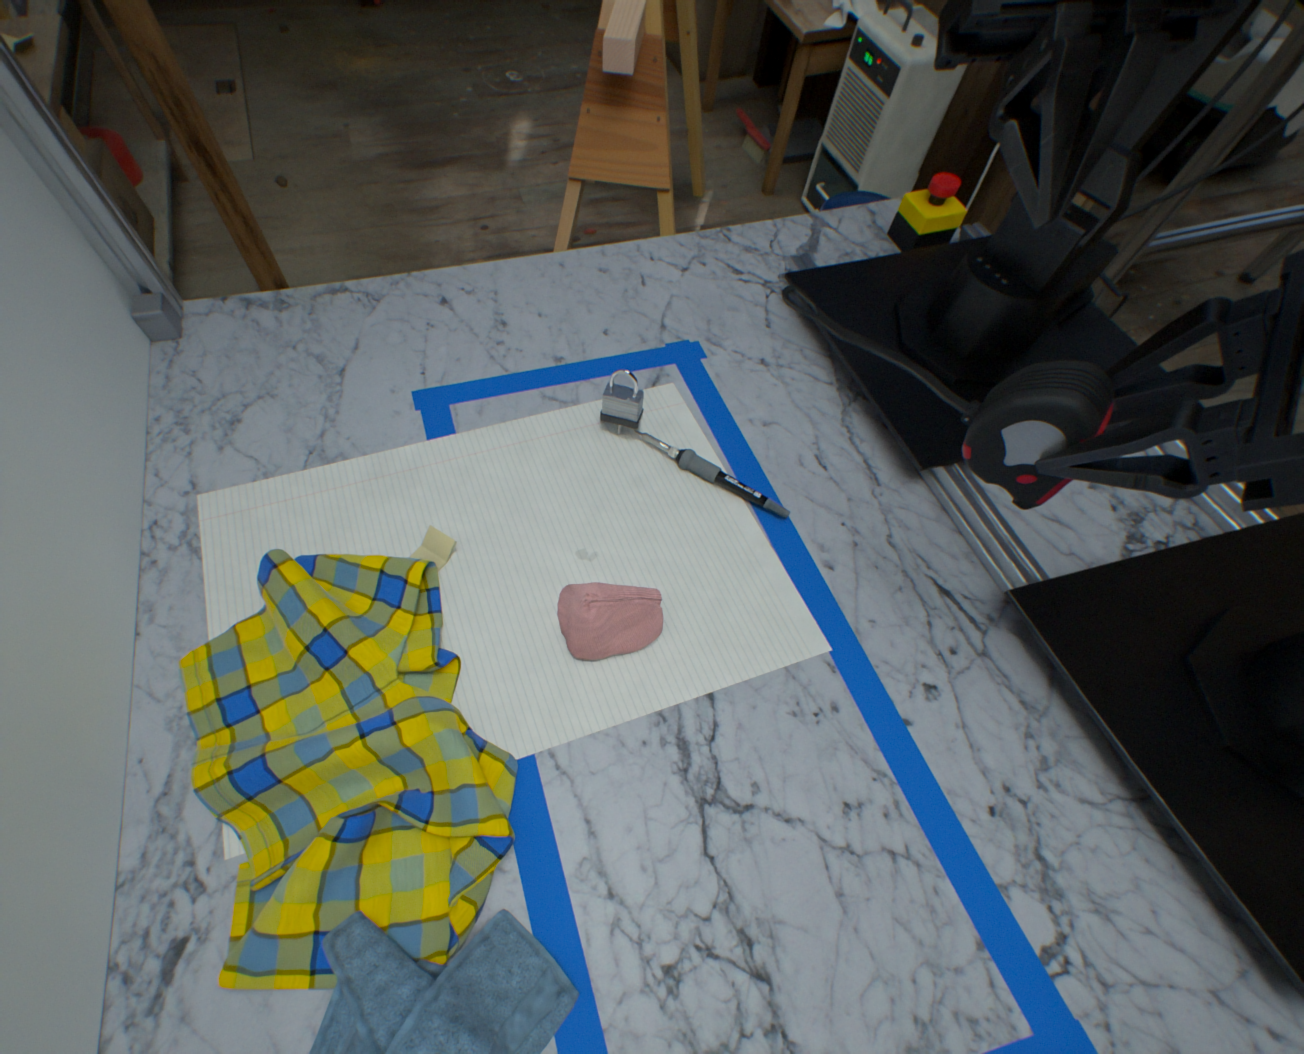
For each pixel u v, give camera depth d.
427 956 0.442
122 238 0.678
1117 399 0.359
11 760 0.404
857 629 0.586
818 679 0.560
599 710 0.539
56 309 0.583
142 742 0.515
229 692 0.528
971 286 0.664
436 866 0.471
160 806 0.491
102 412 0.605
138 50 1.273
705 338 0.780
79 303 0.622
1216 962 0.462
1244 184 2.350
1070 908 0.475
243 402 0.703
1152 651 0.542
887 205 0.934
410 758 0.486
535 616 0.582
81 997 0.413
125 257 0.701
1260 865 0.460
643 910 0.465
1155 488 0.323
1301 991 0.428
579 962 0.447
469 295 0.807
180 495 0.637
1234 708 0.509
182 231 2.054
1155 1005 0.448
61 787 0.437
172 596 0.581
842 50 1.963
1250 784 0.489
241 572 0.595
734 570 0.613
